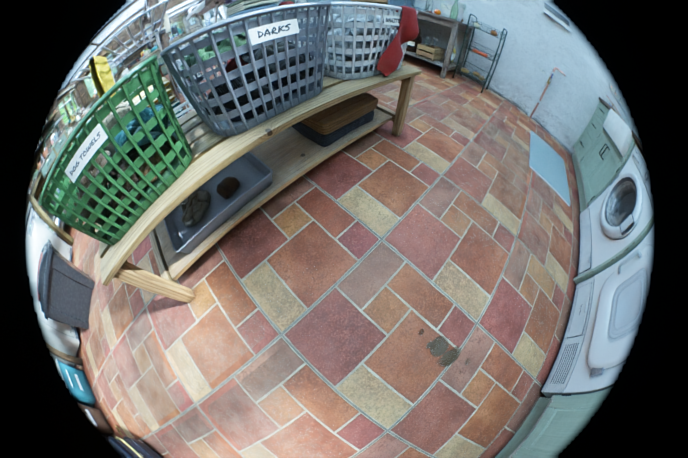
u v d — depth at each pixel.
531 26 0.470
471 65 1.412
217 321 0.545
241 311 0.565
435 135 0.952
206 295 0.584
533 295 0.548
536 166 0.891
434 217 0.713
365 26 0.362
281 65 0.366
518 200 0.760
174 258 0.536
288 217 0.719
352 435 0.388
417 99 1.152
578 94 0.572
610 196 0.360
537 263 0.608
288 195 0.765
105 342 0.417
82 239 0.683
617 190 0.290
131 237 0.287
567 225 0.693
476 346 0.494
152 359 0.447
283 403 0.437
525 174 0.852
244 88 0.320
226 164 0.380
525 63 0.901
